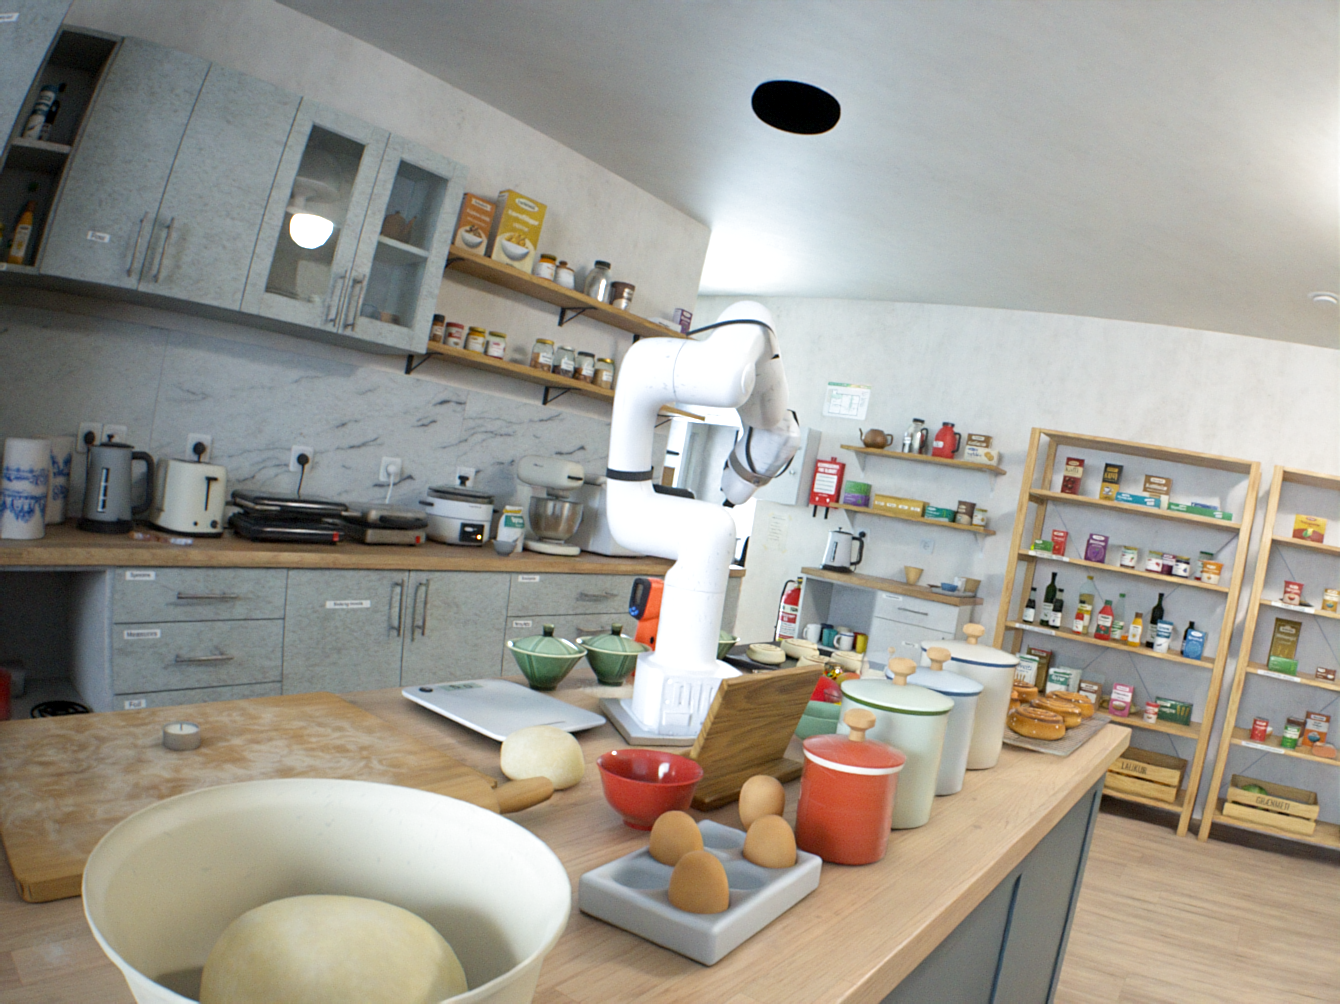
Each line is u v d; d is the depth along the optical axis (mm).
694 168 3031
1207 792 4230
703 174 3089
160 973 258
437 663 2270
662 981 488
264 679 1714
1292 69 1743
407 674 2168
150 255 1313
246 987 252
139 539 1406
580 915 542
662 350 961
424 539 2328
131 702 1344
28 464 1041
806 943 582
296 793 376
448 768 694
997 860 827
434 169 2068
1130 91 2036
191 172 1343
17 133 823
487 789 603
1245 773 4165
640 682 1010
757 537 5083
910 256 3864
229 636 1602
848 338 4858
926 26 1871
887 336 4774
